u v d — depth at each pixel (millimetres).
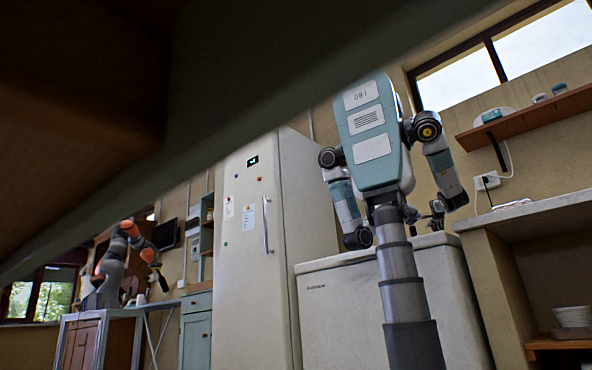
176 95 200
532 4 2038
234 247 2044
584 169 1589
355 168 1224
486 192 1846
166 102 226
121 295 4434
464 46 2261
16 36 167
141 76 217
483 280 1263
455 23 109
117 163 238
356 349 1444
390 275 1031
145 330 3800
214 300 2043
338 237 2416
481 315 1350
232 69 164
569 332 1141
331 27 124
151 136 194
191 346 2662
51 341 5029
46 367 4892
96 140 189
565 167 1640
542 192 1677
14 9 170
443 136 1173
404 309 971
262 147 2110
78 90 182
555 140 1695
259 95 143
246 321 1819
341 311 1537
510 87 1901
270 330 1691
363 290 1491
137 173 209
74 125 174
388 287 1015
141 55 222
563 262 1555
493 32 2163
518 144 1801
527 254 1653
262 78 145
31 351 4822
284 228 1895
